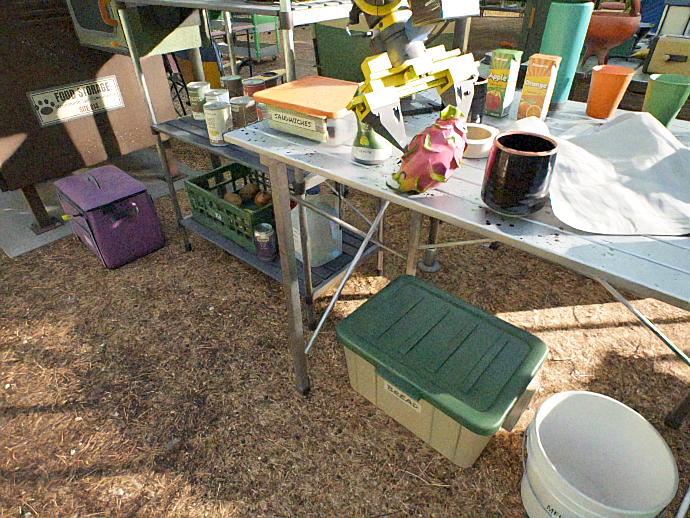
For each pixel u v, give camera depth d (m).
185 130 1.412
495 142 0.502
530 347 1.023
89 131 1.866
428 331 1.067
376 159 0.657
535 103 0.780
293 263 0.926
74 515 0.936
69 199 1.614
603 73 0.791
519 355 1.005
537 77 0.757
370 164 0.669
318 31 1.623
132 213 1.586
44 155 1.768
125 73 1.889
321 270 1.402
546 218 0.533
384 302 1.162
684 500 0.698
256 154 1.228
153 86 2.005
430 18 0.469
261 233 1.373
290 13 0.852
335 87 0.813
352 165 0.670
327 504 0.951
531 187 0.494
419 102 0.902
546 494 0.822
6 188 1.711
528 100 0.786
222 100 1.354
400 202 0.588
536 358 0.988
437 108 0.883
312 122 0.723
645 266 0.450
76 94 1.772
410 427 1.078
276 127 0.793
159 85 2.025
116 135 1.961
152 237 1.718
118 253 1.643
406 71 0.547
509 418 0.921
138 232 1.668
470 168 0.655
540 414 0.870
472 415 0.870
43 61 1.645
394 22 0.529
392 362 0.984
